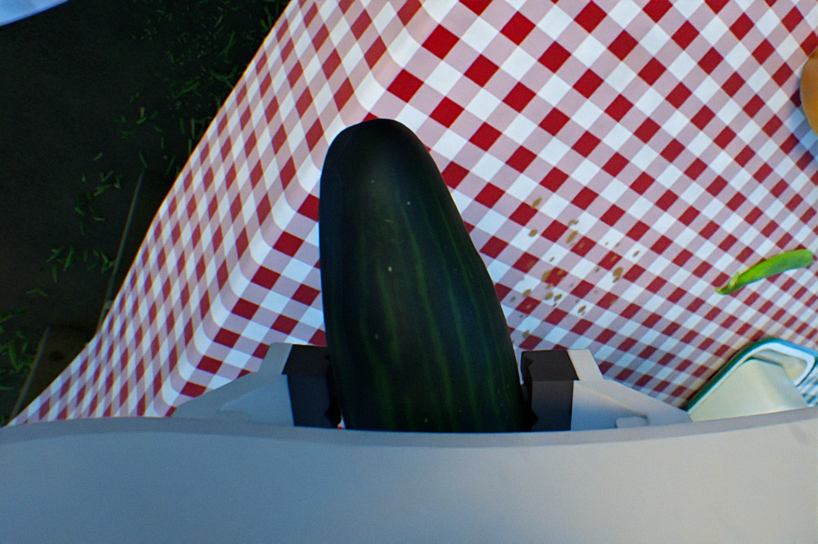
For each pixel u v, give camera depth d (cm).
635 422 11.3
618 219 39.7
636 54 33.9
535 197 35.9
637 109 35.8
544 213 36.8
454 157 32.3
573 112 34.1
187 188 38.3
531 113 33.0
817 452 9.2
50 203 88.0
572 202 37.3
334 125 29.3
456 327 11.5
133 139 89.8
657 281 44.5
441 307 11.3
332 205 11.5
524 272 38.6
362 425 11.0
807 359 58.9
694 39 35.0
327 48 32.4
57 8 75.6
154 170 94.2
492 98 31.5
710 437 9.6
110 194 92.1
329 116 29.9
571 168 36.0
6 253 88.9
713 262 46.2
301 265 31.3
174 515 6.3
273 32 37.9
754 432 9.8
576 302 42.0
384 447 8.4
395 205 11.4
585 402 12.7
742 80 38.1
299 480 7.3
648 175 38.8
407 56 28.4
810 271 53.1
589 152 35.9
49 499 6.4
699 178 40.9
